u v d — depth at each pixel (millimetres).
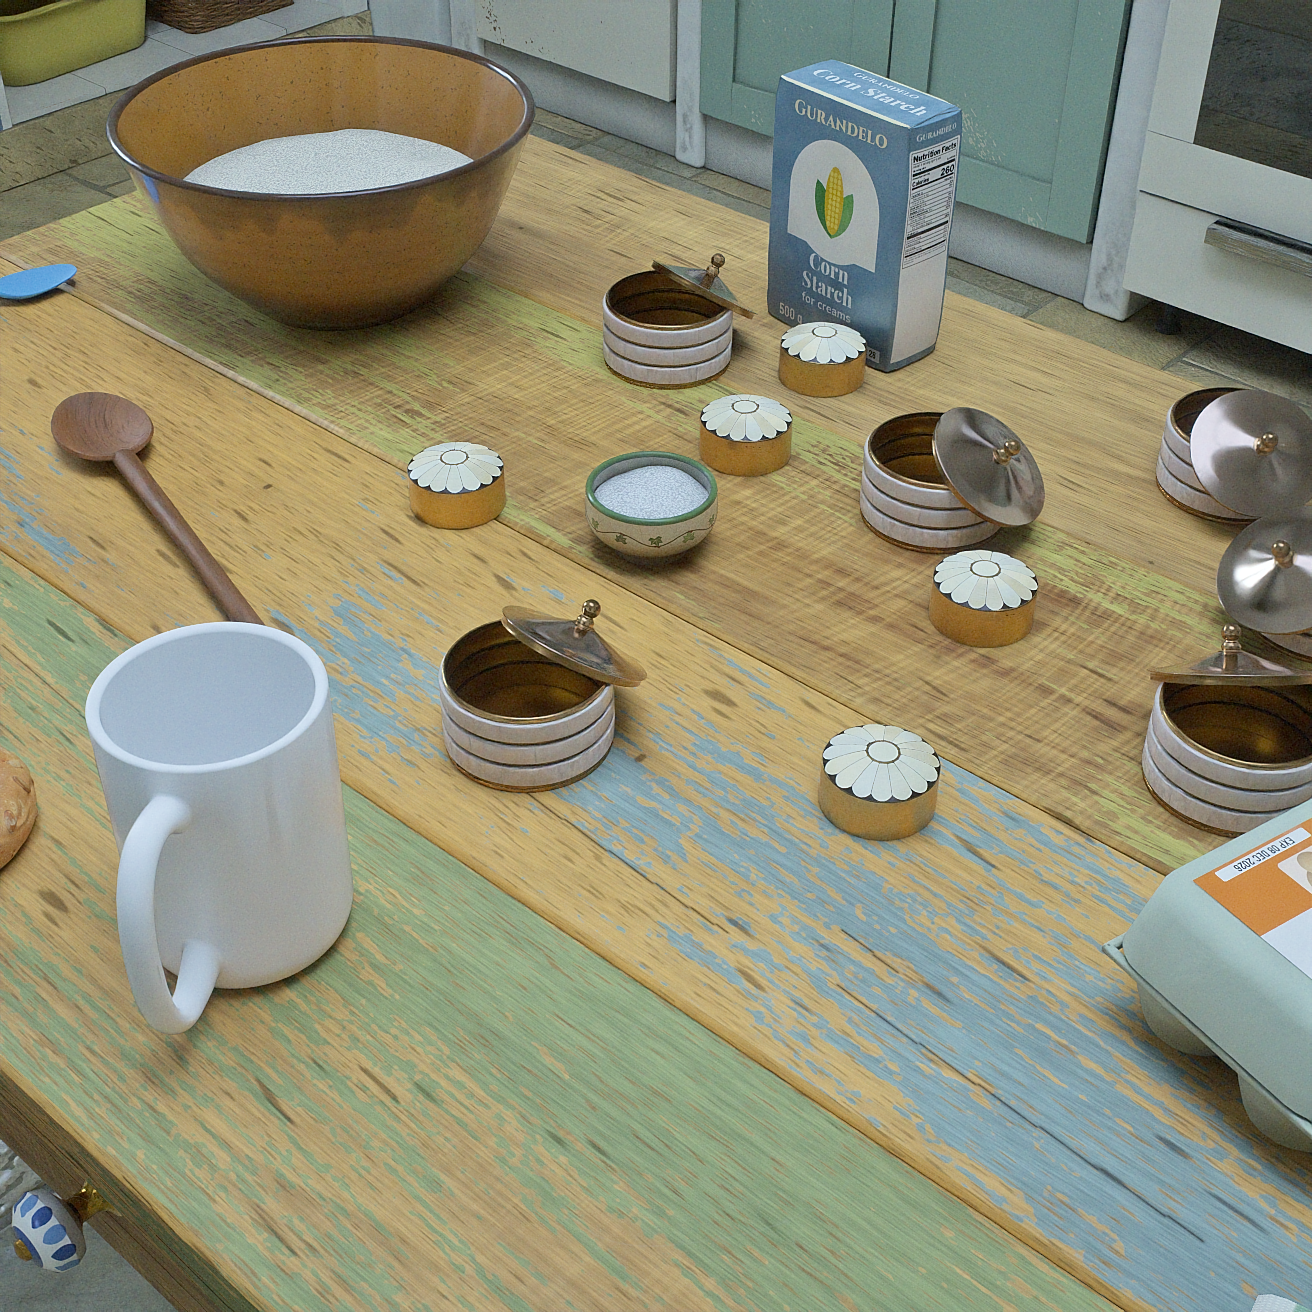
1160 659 865
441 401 1047
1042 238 2798
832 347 1047
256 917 669
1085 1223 622
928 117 995
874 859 759
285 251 1020
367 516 955
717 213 1249
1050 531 949
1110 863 758
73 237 1210
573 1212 623
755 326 1122
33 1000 694
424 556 927
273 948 681
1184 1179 636
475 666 825
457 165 1146
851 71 1048
